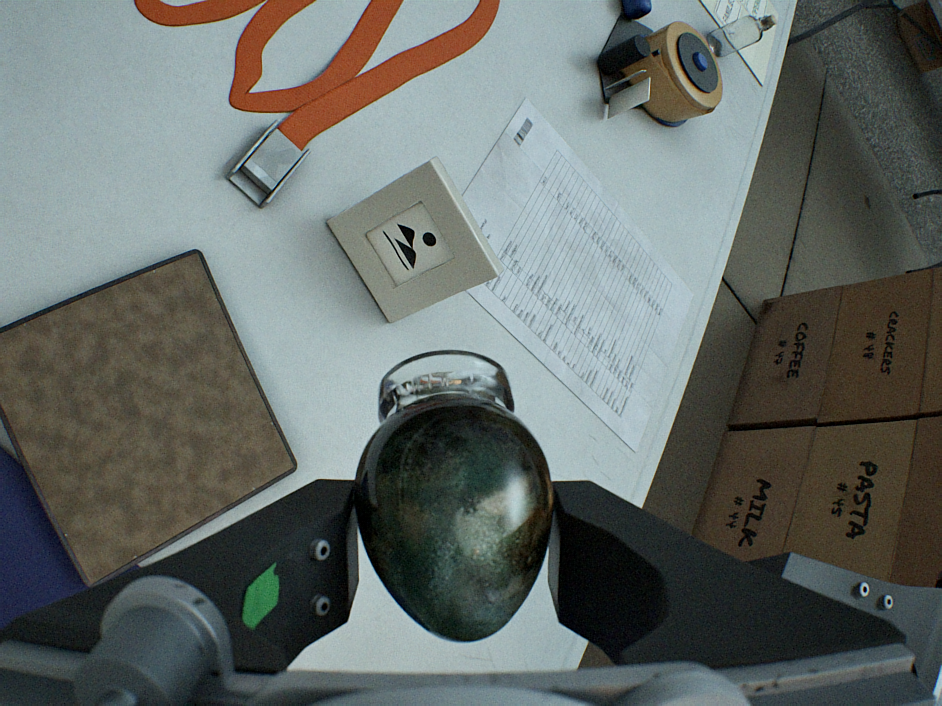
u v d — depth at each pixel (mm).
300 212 516
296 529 130
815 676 81
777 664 85
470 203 615
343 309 529
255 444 461
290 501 145
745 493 1891
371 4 575
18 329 374
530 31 693
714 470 2027
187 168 466
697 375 2037
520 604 140
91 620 90
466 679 65
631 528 133
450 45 624
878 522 1531
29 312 392
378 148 565
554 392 650
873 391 1775
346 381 524
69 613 91
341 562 142
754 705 79
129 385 414
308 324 510
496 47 661
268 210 501
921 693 76
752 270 2311
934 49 4127
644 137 786
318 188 528
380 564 139
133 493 406
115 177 434
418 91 596
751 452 1965
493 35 660
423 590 133
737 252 2264
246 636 91
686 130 844
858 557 1514
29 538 372
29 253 395
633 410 714
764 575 110
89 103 425
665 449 1908
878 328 1885
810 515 1692
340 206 538
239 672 83
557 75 709
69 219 412
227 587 105
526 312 640
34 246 397
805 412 1907
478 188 623
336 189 537
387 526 137
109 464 399
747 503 1865
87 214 420
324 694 63
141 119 447
